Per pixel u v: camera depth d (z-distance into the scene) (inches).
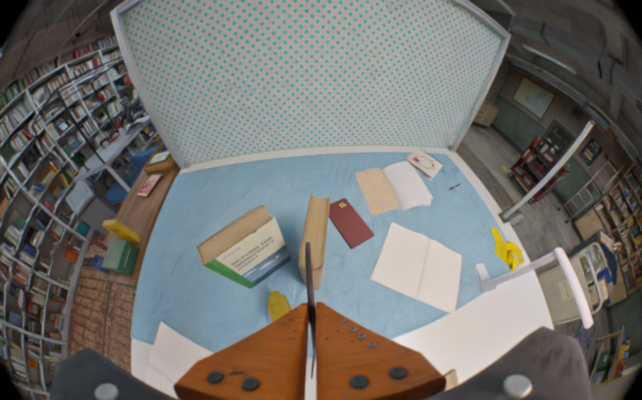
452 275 16.44
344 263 17.93
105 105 50.53
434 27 13.77
